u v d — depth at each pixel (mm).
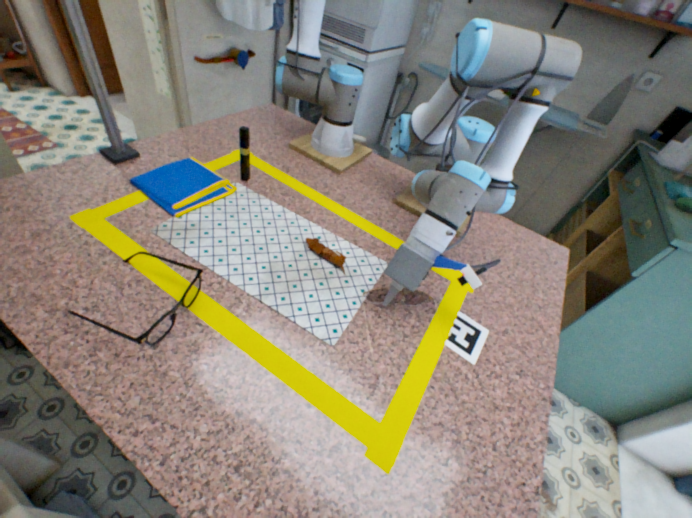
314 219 700
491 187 555
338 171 850
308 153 874
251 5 1414
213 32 1680
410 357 505
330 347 490
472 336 557
